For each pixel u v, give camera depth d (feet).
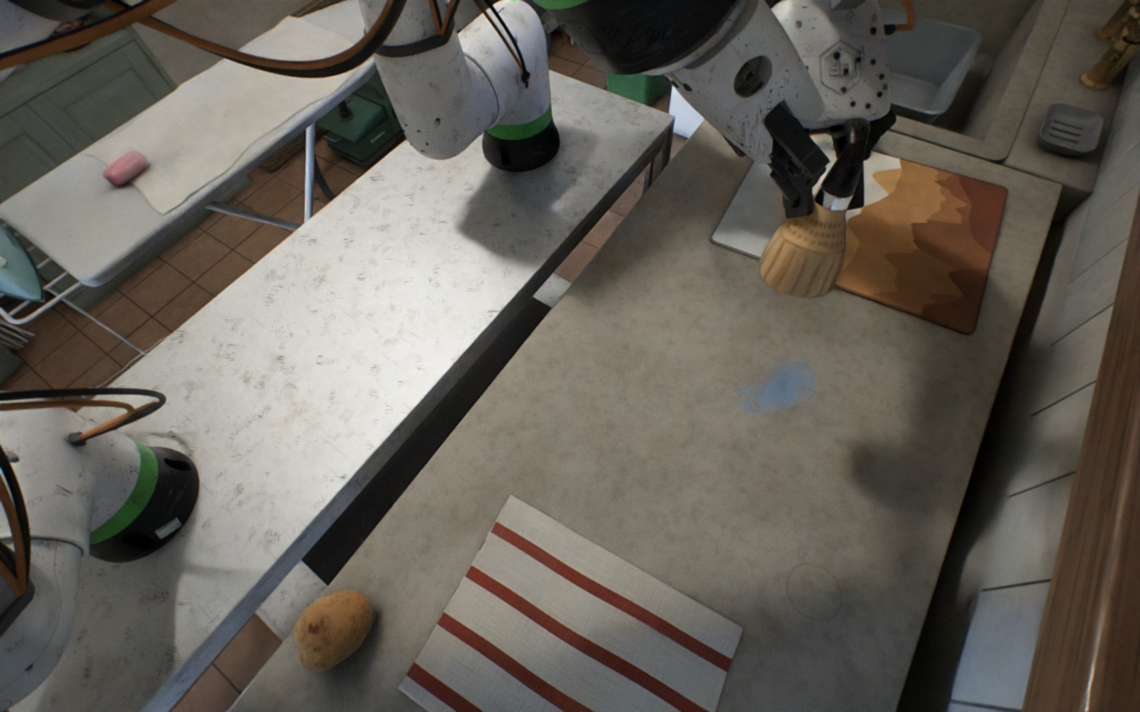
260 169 8.041
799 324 2.626
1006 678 1.631
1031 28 3.737
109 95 6.028
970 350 2.490
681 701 1.874
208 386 2.663
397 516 2.284
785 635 1.961
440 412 4.862
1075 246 2.792
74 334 6.682
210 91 4.123
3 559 1.238
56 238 3.410
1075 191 2.973
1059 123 3.176
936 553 2.064
